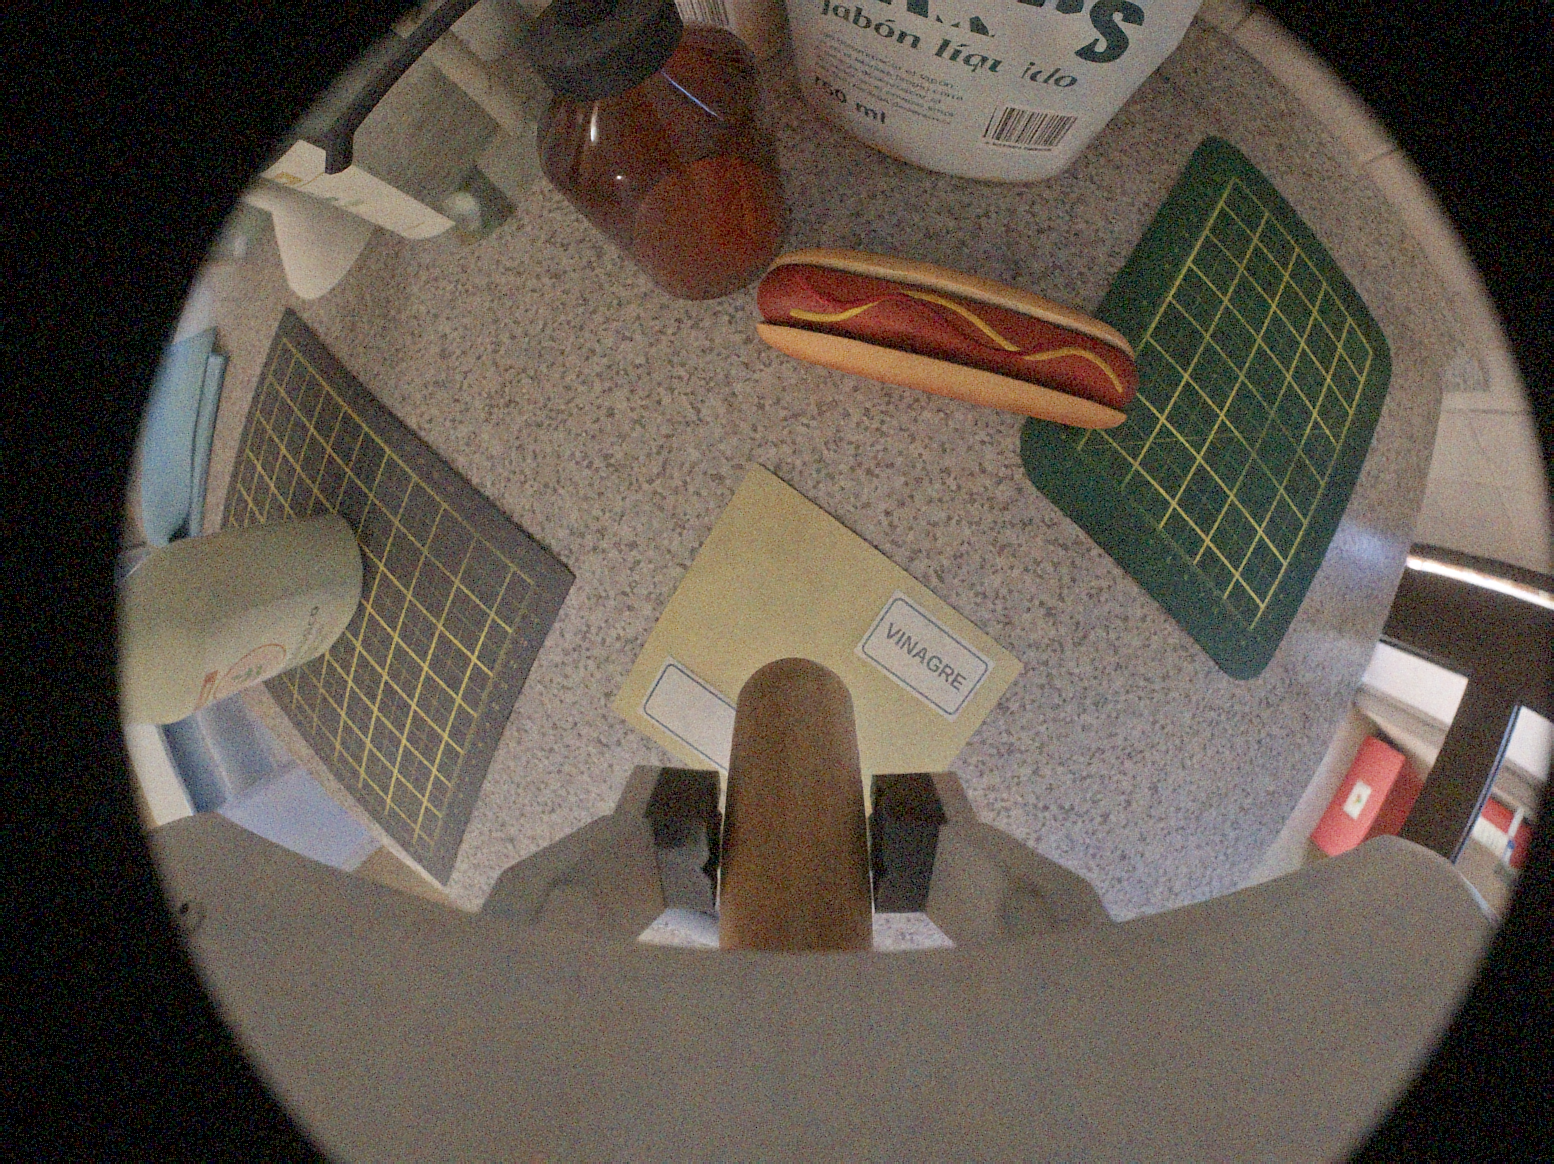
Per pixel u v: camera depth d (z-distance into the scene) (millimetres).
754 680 97
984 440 217
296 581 174
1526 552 206
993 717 241
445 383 210
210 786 501
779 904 77
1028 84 117
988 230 198
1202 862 260
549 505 223
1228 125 172
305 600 181
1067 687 238
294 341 196
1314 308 193
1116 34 83
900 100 145
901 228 199
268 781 609
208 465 211
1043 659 235
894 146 179
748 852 82
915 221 198
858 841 87
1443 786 295
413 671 237
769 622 231
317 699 242
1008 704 240
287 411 206
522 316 205
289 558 170
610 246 199
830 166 192
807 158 191
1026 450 215
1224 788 250
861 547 225
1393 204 131
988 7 86
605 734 244
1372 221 147
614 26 66
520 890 57
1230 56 124
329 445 212
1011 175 182
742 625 232
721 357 211
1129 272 197
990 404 194
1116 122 181
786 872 79
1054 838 254
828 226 199
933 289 183
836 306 178
